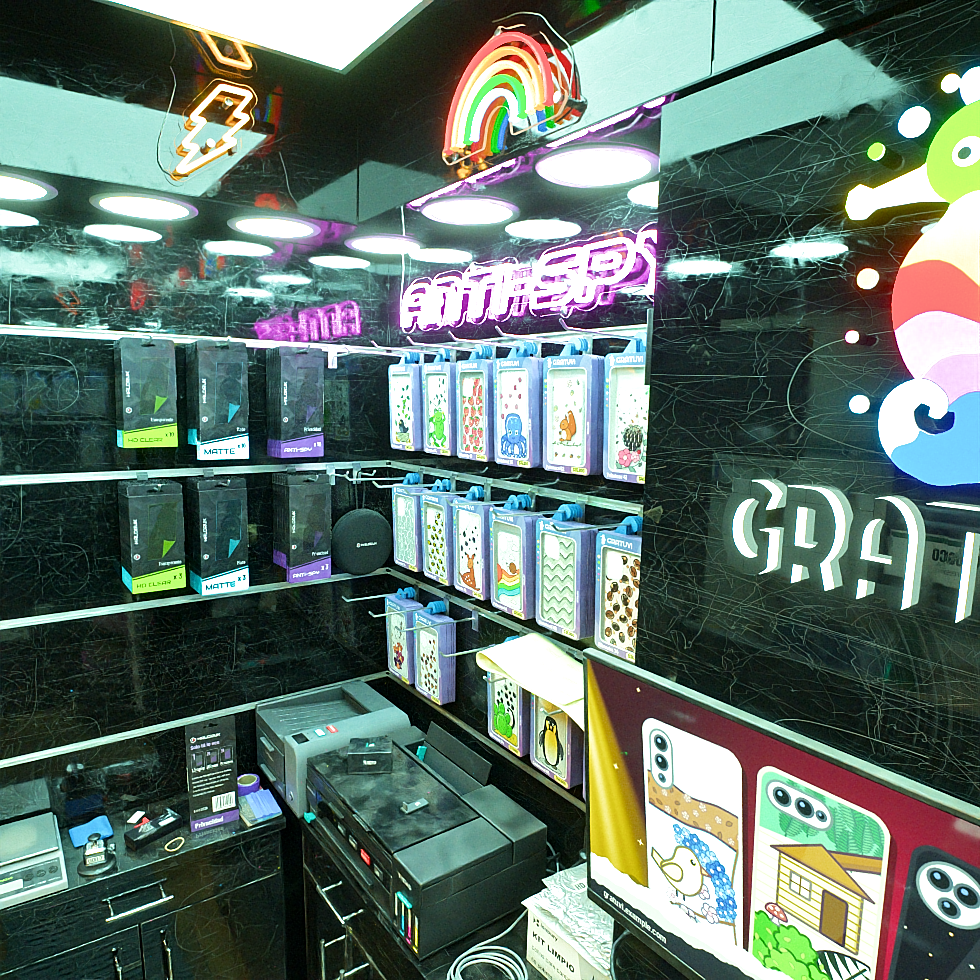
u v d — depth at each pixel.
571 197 1.177
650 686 0.716
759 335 0.696
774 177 0.670
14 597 1.324
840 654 0.648
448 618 1.567
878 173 0.591
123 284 1.375
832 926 0.580
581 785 1.267
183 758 1.562
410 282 1.645
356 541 1.699
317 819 1.387
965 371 0.530
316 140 1.323
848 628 0.641
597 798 0.812
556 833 1.333
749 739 0.624
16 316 1.272
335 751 1.460
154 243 1.399
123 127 1.123
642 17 0.786
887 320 0.595
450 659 1.557
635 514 1.122
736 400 0.723
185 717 1.555
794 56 0.644
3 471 1.289
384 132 1.285
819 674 0.666
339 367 1.679
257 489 1.594
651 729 0.723
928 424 0.574
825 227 0.633
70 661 1.398
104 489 1.400
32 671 1.358
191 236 1.440
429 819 1.230
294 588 1.678
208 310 1.480
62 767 1.410
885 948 0.542
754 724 0.616
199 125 1.165
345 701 1.749
